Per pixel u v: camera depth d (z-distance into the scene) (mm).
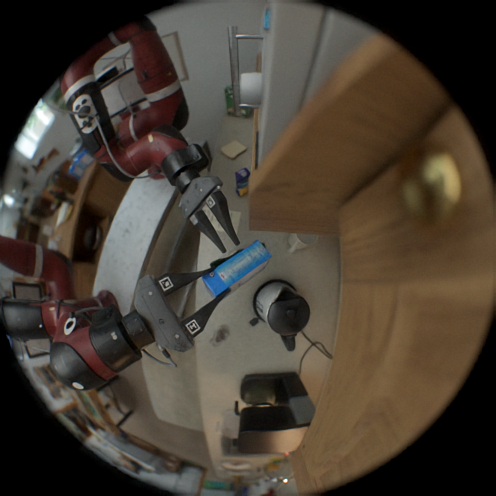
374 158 67
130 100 254
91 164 712
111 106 233
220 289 289
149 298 202
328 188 115
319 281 606
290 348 377
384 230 75
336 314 582
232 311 589
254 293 596
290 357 553
